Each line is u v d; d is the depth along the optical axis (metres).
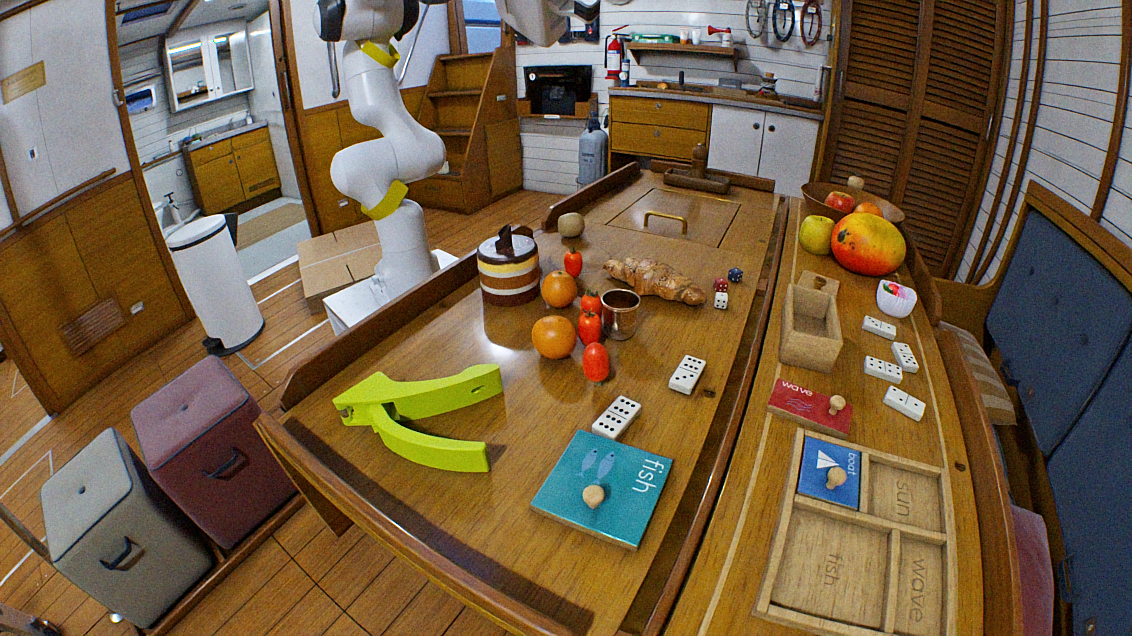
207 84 2.785
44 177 0.884
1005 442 0.684
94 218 1.204
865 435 0.366
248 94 3.376
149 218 1.492
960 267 1.576
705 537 0.295
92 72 0.941
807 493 0.302
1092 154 0.565
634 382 0.453
